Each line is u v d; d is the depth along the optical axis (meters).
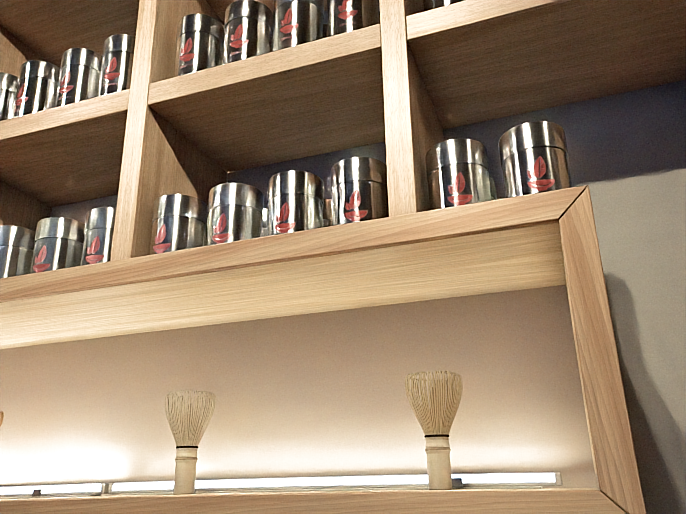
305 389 0.784
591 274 0.513
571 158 0.821
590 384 0.487
